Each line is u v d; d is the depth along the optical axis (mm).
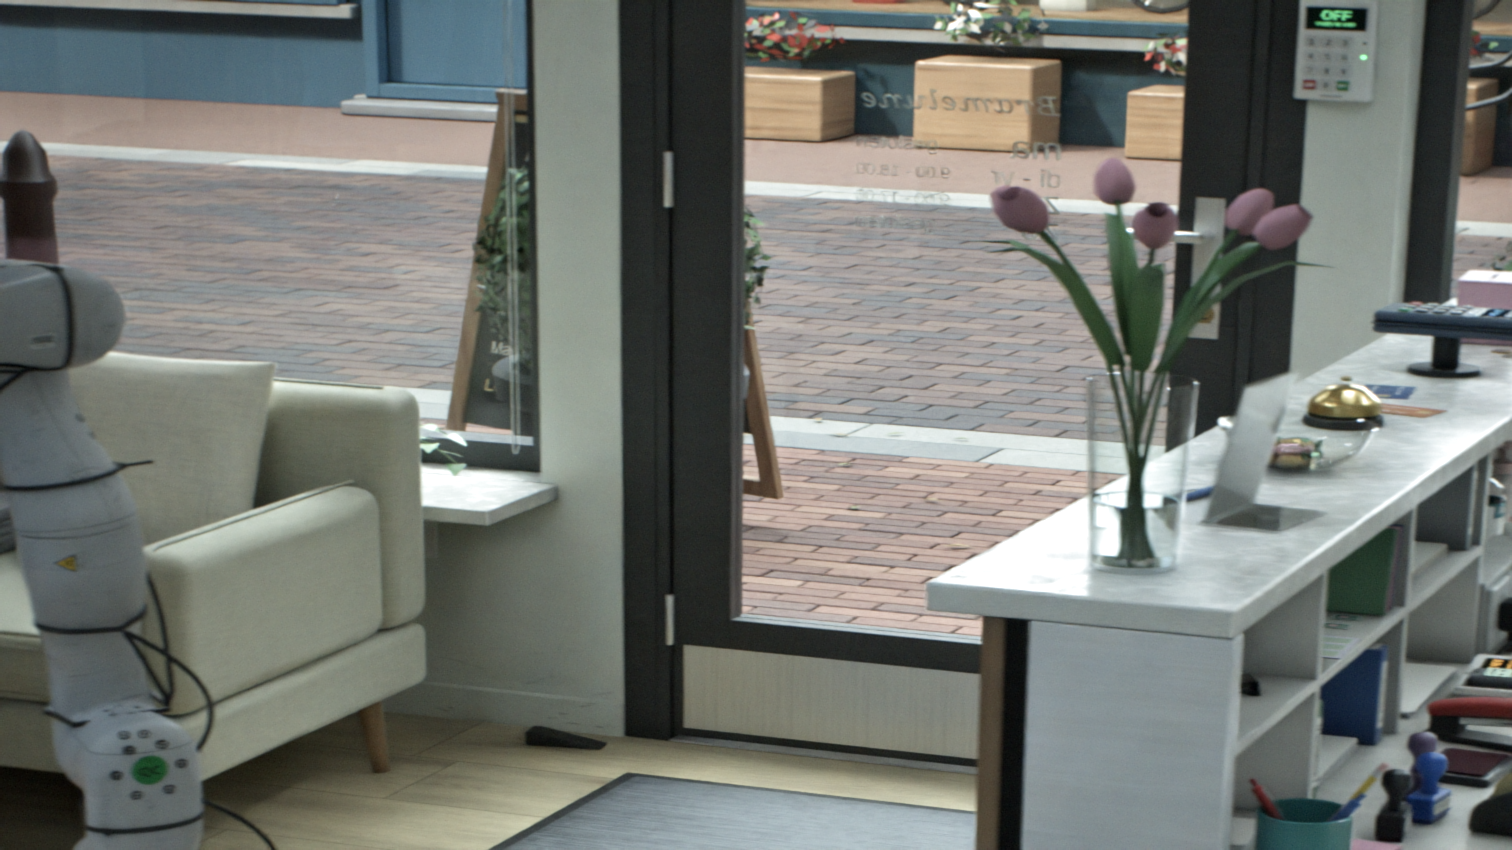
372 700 5724
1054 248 2949
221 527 5320
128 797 2868
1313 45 5301
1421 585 3722
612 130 5757
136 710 2889
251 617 5336
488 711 6216
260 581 5343
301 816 5662
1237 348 5536
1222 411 5586
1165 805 3059
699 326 5835
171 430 5605
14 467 2782
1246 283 5494
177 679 5205
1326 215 5414
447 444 6155
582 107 5761
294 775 5887
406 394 5685
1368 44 5276
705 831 5598
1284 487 3480
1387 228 5390
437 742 6094
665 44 5674
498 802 5753
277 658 5426
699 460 5922
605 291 5863
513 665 6175
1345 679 3616
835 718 6006
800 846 5528
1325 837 3063
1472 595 3940
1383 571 3579
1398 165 5350
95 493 2788
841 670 5970
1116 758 3059
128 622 2852
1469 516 3871
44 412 2788
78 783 2893
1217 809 3044
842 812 5709
